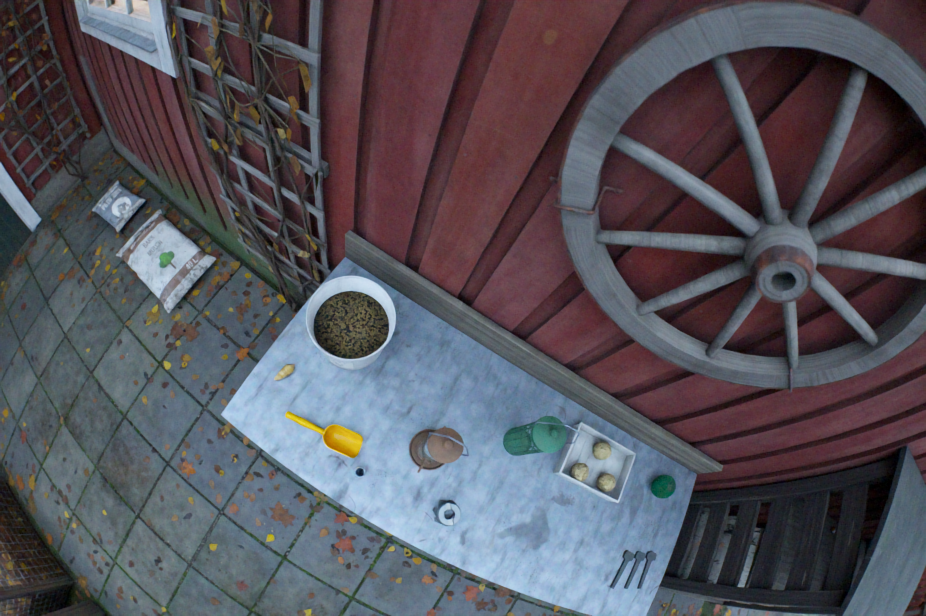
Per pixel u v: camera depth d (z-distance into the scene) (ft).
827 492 2.290
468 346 3.527
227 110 2.565
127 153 5.592
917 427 1.362
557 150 1.802
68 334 4.191
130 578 3.010
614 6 1.071
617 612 2.694
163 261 5.123
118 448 3.919
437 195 2.500
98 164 5.625
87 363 4.198
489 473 3.066
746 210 1.416
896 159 0.761
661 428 3.271
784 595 1.923
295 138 2.612
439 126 1.951
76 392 3.912
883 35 0.415
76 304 4.453
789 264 1.134
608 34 1.177
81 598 2.256
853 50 0.540
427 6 1.389
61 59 3.051
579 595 2.721
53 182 4.520
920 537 1.402
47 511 2.694
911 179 0.660
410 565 4.693
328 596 4.129
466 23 1.395
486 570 2.671
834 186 1.089
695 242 1.512
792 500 2.696
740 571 2.698
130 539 3.353
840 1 0.549
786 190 1.222
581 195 1.618
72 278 4.574
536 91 1.537
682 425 3.104
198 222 5.951
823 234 1.079
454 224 2.556
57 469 3.171
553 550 2.881
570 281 2.520
